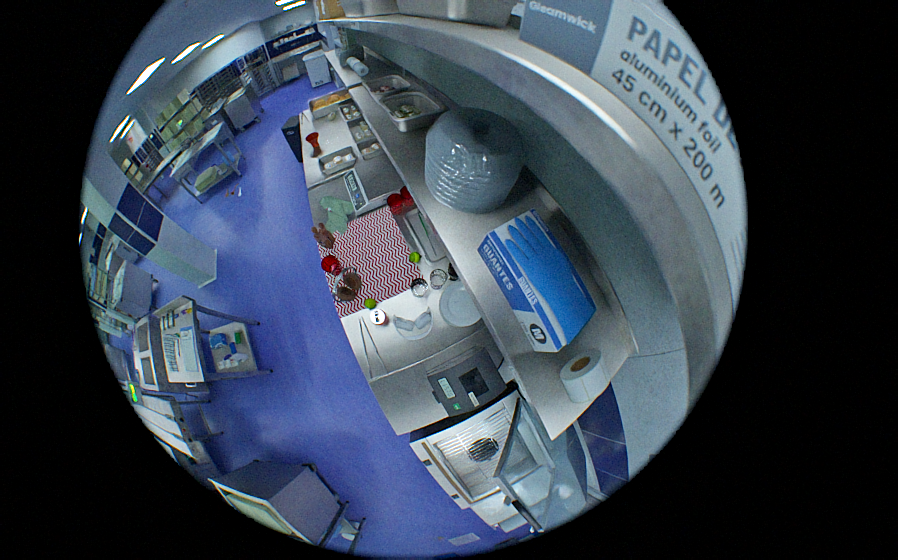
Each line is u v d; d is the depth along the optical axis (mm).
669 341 129
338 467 863
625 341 256
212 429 697
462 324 743
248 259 1916
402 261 970
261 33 2998
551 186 424
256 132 3298
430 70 662
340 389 1324
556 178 400
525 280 295
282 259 1924
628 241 253
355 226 1067
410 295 891
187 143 2166
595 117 69
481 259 394
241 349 1207
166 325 642
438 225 434
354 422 1165
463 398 536
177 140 2377
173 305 702
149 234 807
